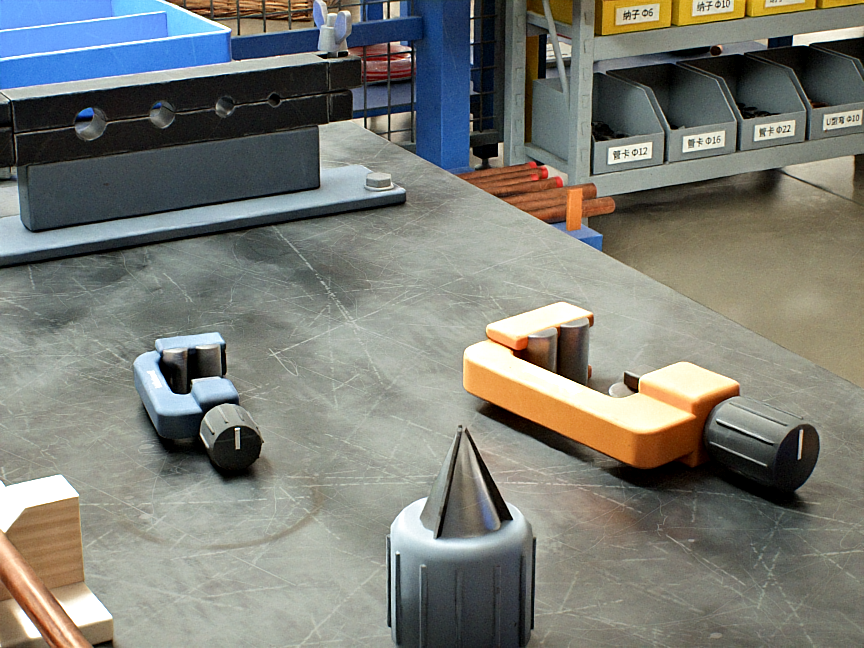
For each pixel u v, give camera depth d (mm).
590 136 3494
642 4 3460
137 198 991
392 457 742
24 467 733
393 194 1036
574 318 798
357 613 631
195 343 792
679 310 891
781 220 3670
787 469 703
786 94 3765
